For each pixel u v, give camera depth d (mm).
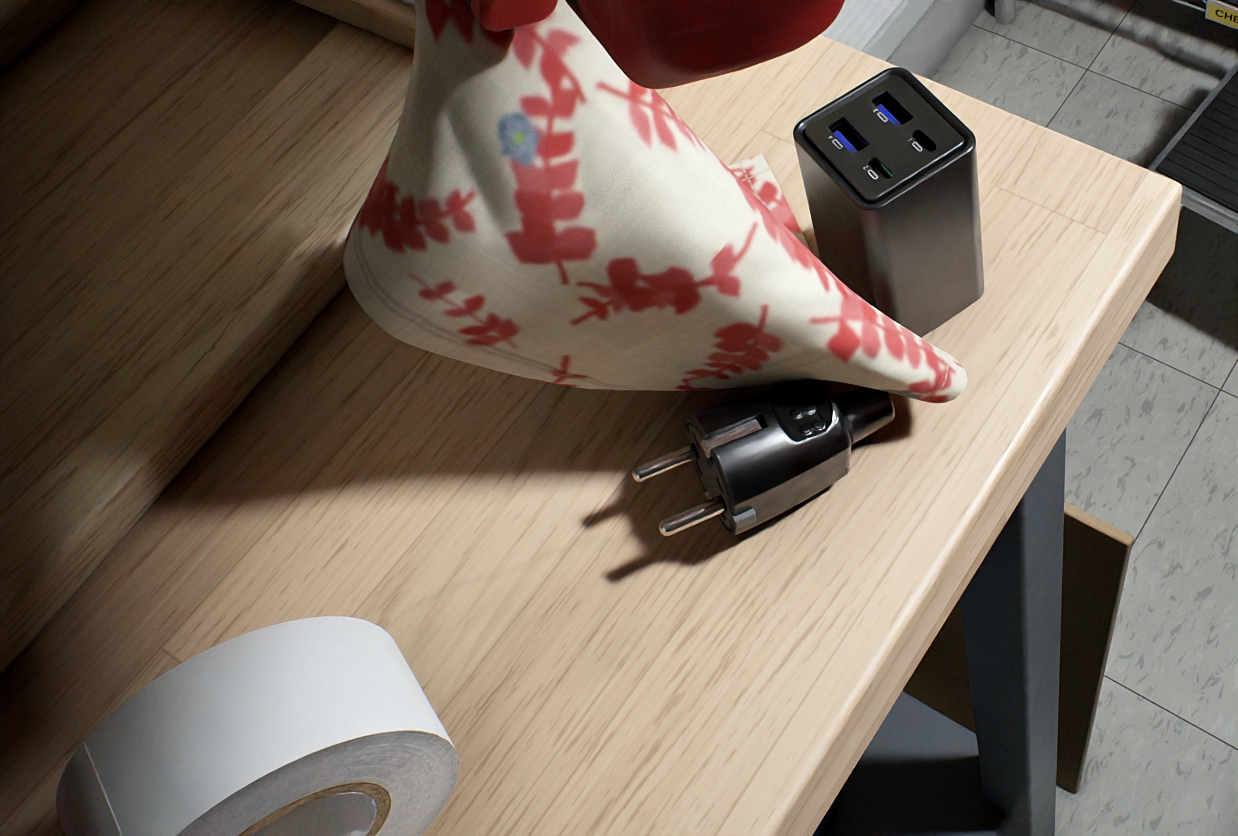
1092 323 455
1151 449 1376
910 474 430
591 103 340
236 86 543
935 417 440
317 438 453
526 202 348
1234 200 1250
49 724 407
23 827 391
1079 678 1059
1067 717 1113
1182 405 1400
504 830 381
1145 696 1245
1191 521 1332
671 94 523
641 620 411
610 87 342
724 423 403
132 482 432
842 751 401
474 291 367
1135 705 1241
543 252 360
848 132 415
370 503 439
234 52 553
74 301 469
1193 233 1512
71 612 426
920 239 416
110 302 467
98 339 459
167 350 455
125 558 435
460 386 460
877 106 416
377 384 463
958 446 433
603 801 383
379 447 450
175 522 440
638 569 419
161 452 438
